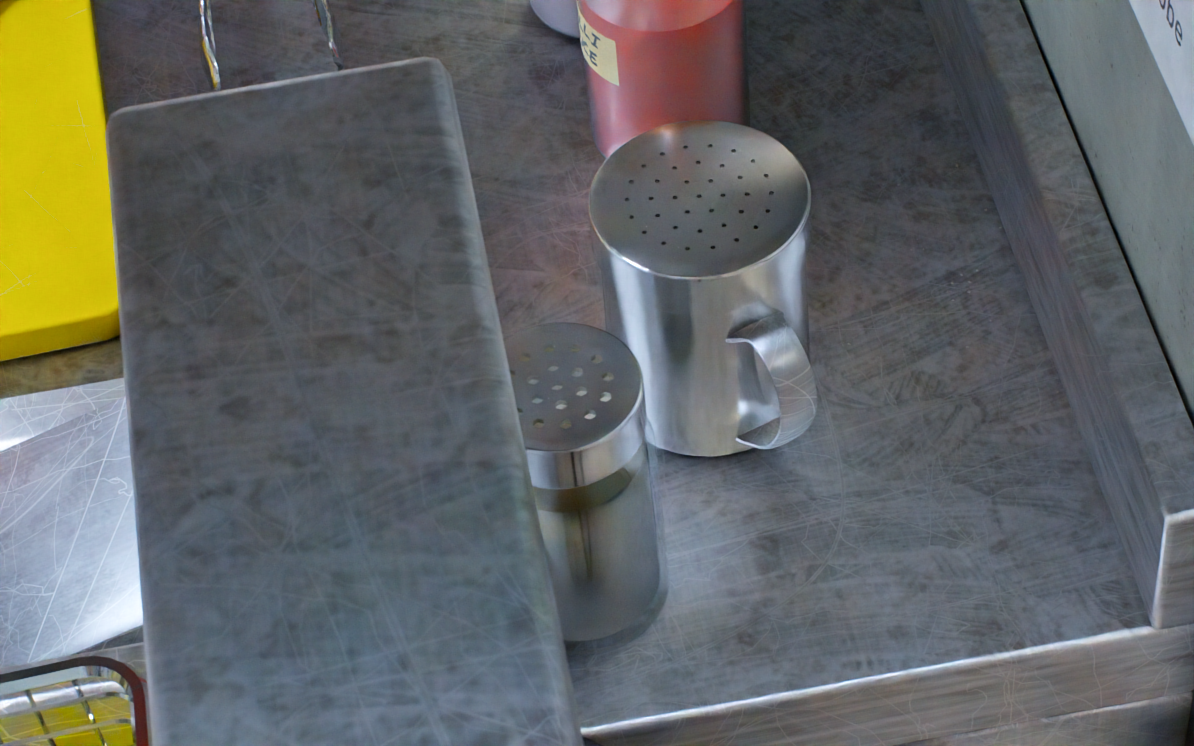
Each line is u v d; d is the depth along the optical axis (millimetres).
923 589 944
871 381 1005
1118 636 926
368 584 534
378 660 523
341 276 587
